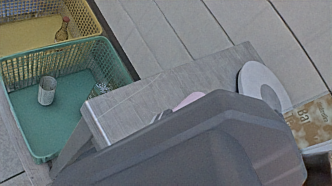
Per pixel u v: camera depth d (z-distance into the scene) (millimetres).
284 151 66
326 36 424
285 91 486
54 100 915
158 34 792
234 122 64
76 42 819
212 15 622
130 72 986
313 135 232
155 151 71
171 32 745
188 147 64
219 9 591
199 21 651
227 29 595
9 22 940
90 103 242
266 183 71
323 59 444
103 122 241
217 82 383
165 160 65
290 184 70
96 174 78
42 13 1033
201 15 639
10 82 842
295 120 252
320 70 456
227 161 50
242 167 51
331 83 446
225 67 418
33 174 751
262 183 71
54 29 1064
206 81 367
